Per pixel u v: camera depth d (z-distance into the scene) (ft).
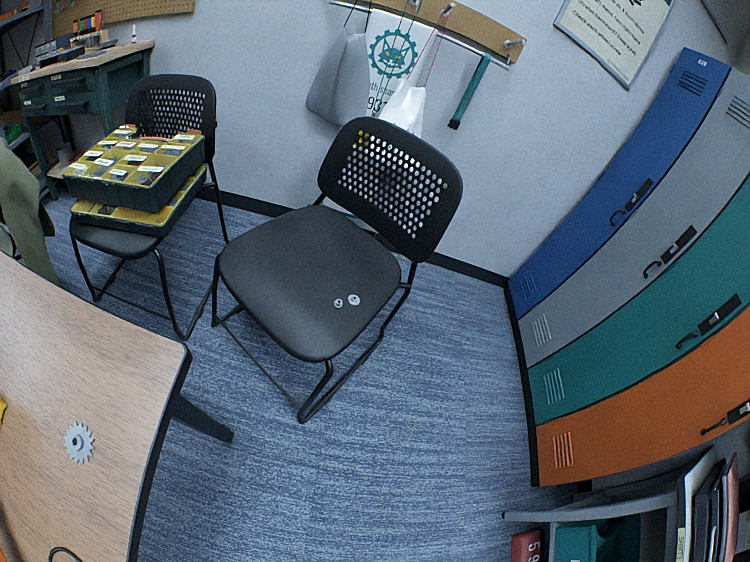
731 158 0.855
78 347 0.674
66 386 0.575
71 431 0.495
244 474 2.355
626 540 1.393
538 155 3.227
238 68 2.781
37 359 0.555
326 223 2.843
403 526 2.386
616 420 2.056
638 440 1.652
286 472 2.510
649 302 2.070
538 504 2.757
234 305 3.568
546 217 3.991
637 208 2.408
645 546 1.144
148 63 2.468
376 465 2.816
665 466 1.647
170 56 2.513
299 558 1.909
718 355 1.021
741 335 0.785
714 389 0.961
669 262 1.848
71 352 0.650
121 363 0.724
